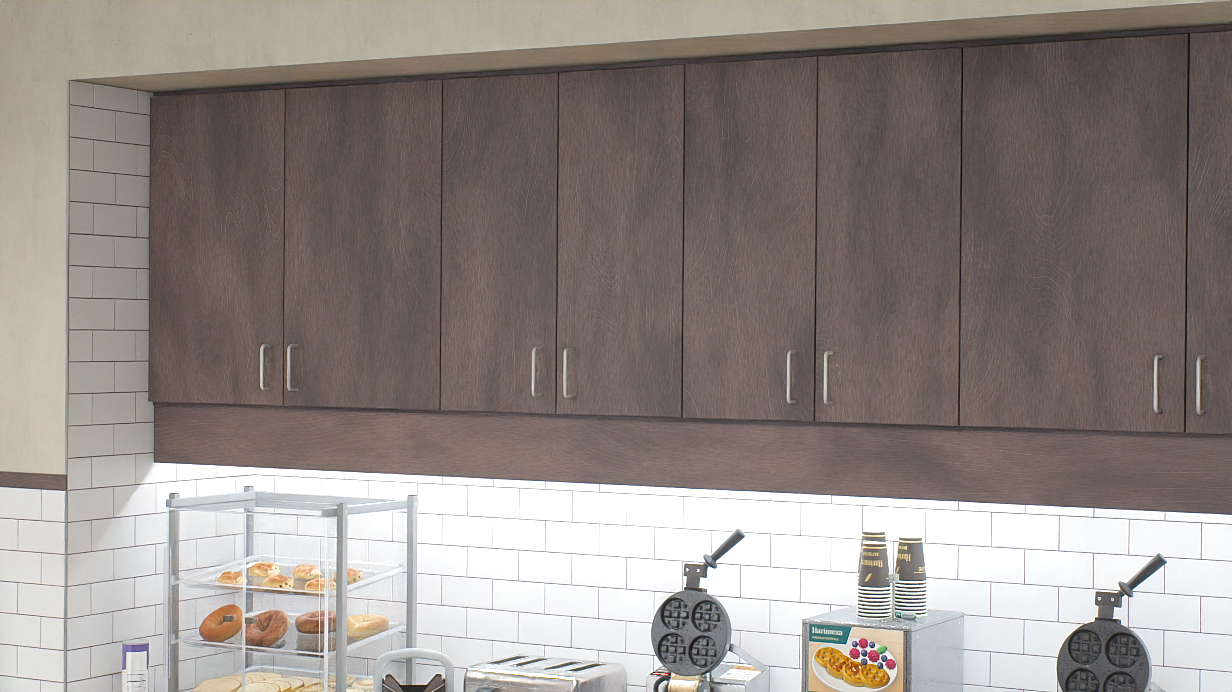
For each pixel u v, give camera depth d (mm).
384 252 5062
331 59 4795
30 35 5244
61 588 5201
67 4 5184
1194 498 4151
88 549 5257
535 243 4856
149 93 5427
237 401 5282
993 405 4324
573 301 4808
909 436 4440
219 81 5192
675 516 5164
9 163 5280
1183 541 4563
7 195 5284
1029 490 4314
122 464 5356
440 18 4650
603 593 5264
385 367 5062
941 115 4376
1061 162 4253
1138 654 4430
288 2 4854
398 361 5044
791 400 4519
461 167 4954
